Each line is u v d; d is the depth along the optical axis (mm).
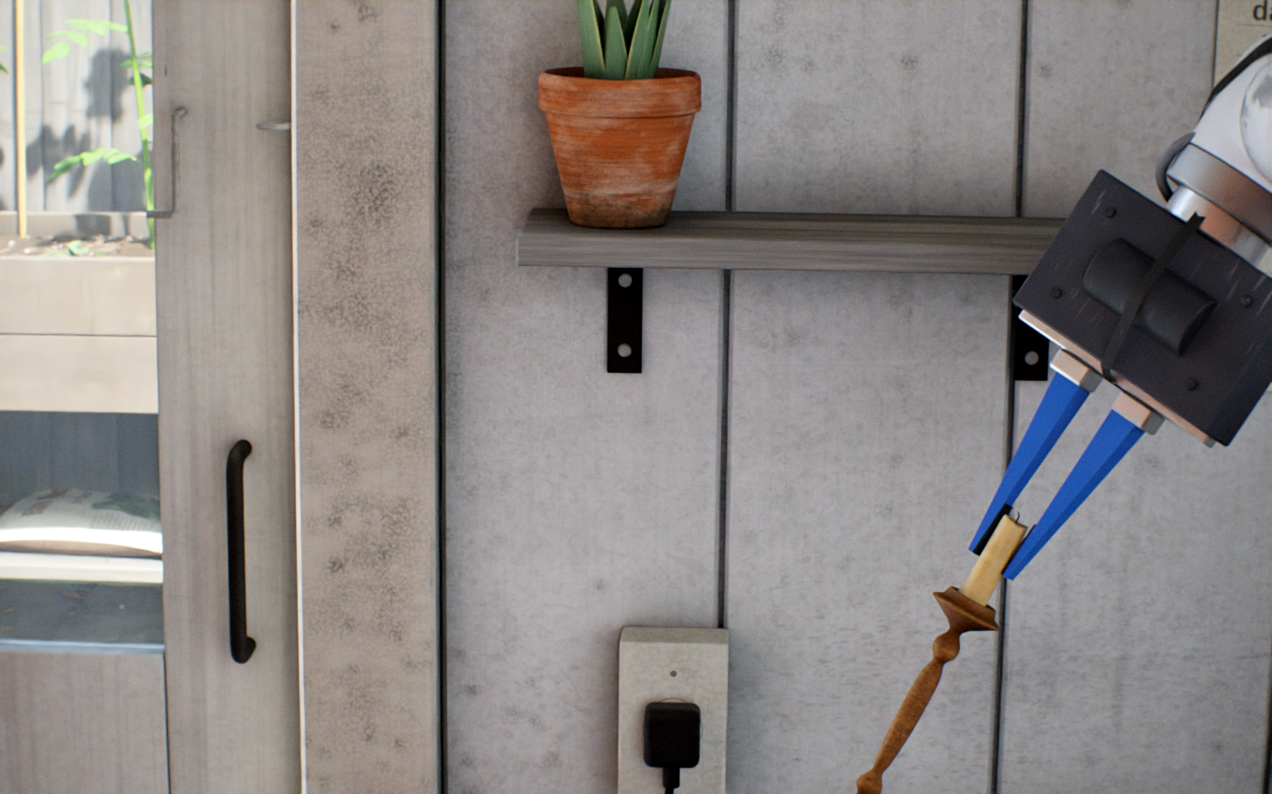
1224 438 1454
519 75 1759
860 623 1823
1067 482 1475
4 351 4970
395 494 1791
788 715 1838
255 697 1944
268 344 1892
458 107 1764
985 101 1751
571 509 1815
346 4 1729
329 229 1758
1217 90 1466
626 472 1808
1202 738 1831
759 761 1845
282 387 1898
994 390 1788
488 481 1813
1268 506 1797
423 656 1813
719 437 1804
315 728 1826
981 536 1496
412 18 1729
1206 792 1838
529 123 1765
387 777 1831
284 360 1894
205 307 1888
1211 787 1838
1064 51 1742
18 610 5511
